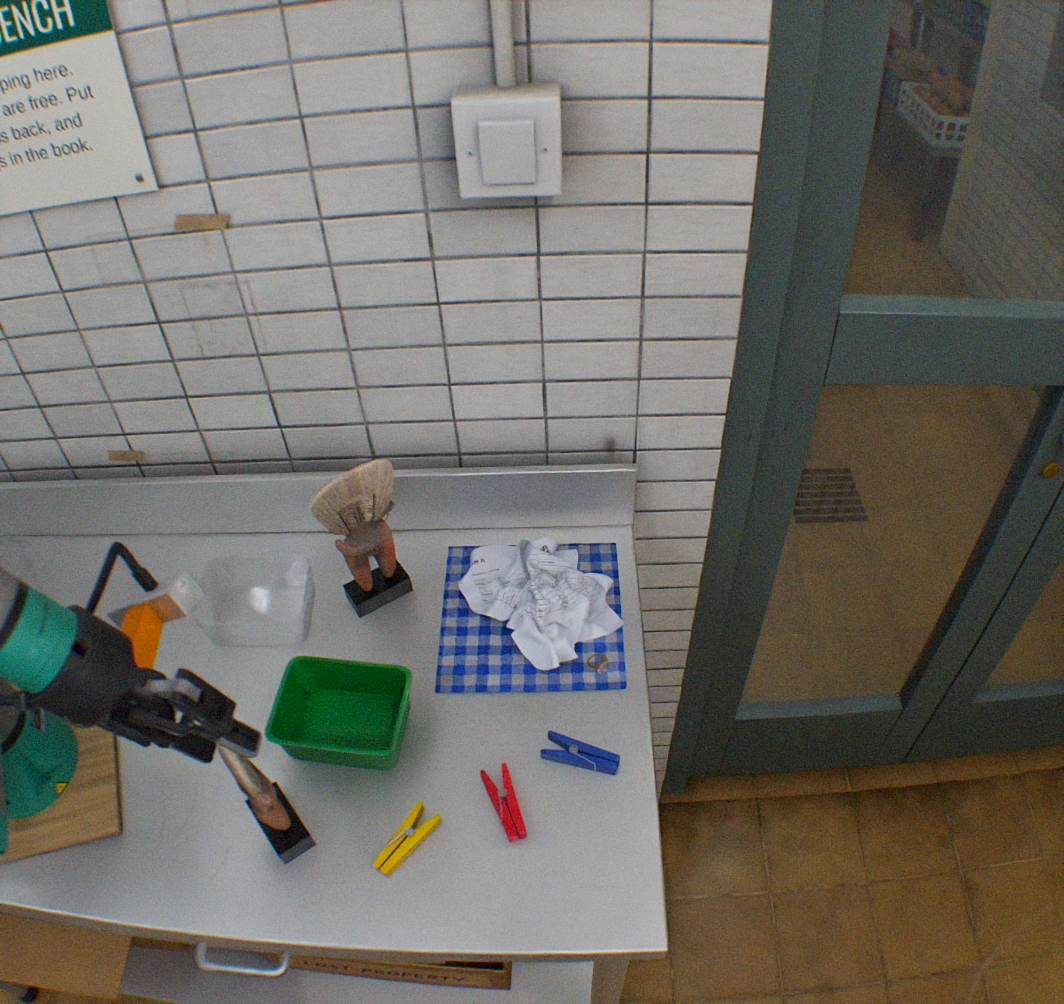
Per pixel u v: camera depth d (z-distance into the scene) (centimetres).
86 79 62.5
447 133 68.2
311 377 87.2
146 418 91.2
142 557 98.0
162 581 58.5
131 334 82.9
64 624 49.8
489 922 66.6
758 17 60.2
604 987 83.5
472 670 85.0
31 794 71.1
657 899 67.4
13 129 65.2
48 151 67.1
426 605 91.4
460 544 97.5
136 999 133.6
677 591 112.2
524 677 84.1
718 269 77.4
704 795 161.8
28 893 67.6
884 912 141.0
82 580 95.7
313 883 69.4
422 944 65.4
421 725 80.8
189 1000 115.4
